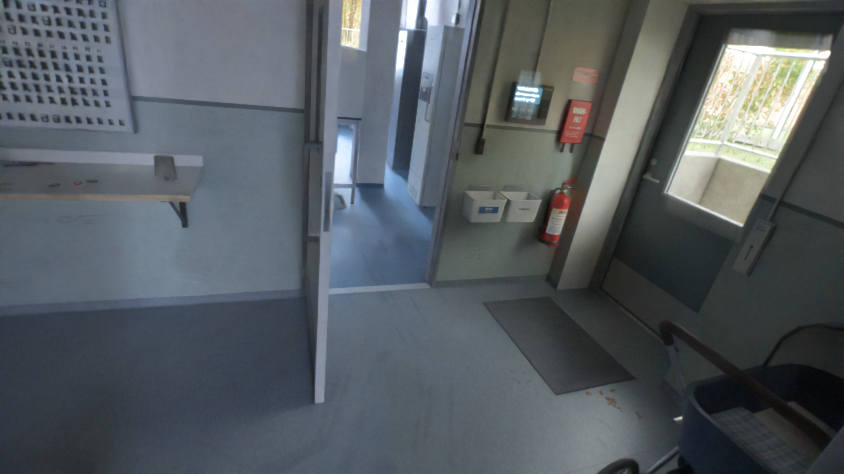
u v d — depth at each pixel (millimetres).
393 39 4306
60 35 1774
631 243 3117
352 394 2083
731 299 2048
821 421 1517
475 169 2767
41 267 2190
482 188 2841
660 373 2556
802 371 1583
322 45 1508
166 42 1929
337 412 1971
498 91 2569
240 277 2581
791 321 1805
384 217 4212
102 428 1725
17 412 1732
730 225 2431
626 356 2667
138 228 2260
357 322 2613
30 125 1868
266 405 1950
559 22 2493
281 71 2139
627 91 2693
